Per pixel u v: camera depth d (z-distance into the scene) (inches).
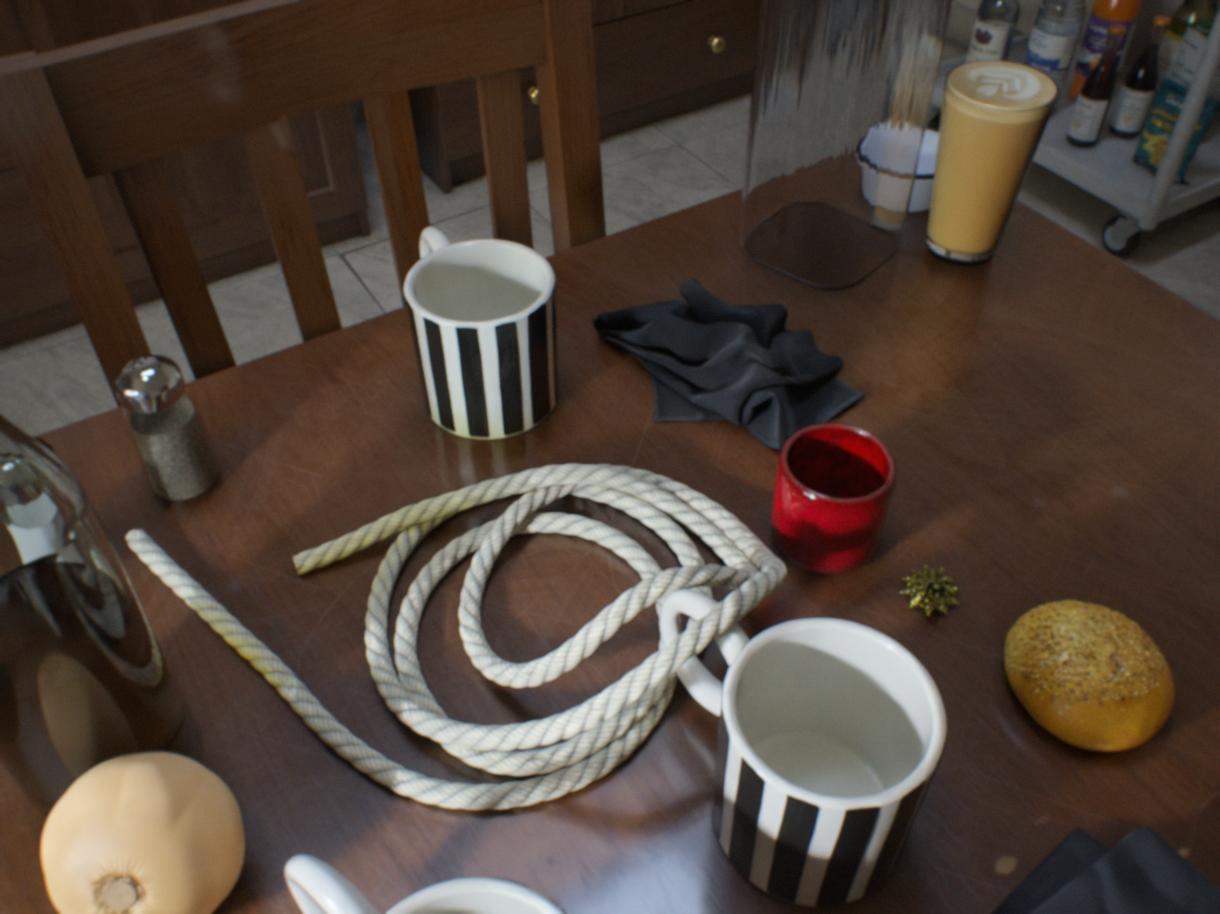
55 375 74.04
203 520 23.96
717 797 18.01
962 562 23.02
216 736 20.14
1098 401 26.62
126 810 16.09
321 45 29.56
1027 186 90.76
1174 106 79.15
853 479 23.47
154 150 28.62
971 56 90.49
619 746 19.49
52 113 26.38
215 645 21.59
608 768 19.32
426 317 23.63
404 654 20.94
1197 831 18.74
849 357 27.86
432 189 90.85
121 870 15.87
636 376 27.36
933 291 29.85
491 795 18.83
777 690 18.70
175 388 22.53
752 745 19.49
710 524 23.29
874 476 22.84
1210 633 21.69
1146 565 22.94
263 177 30.78
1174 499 24.28
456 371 24.32
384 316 29.17
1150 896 17.30
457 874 18.26
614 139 96.72
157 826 16.09
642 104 96.84
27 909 17.87
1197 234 85.57
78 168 27.30
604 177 92.10
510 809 19.08
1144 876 17.47
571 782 19.05
